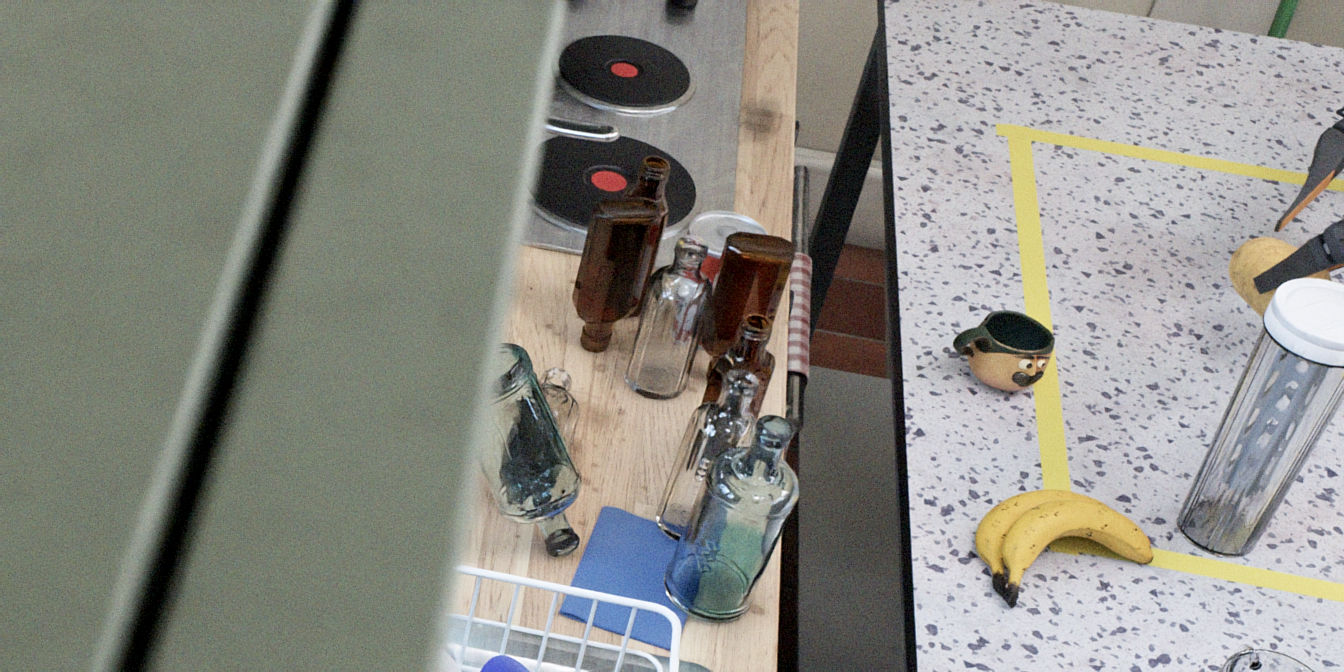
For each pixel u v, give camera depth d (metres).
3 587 0.143
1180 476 2.231
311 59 0.193
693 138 2.469
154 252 0.169
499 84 0.192
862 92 2.977
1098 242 2.514
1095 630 2.066
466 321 0.168
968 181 2.586
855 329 3.775
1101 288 2.451
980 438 2.255
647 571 1.976
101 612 0.142
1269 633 2.077
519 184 0.182
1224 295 2.455
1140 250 2.507
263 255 0.185
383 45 0.196
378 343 0.166
